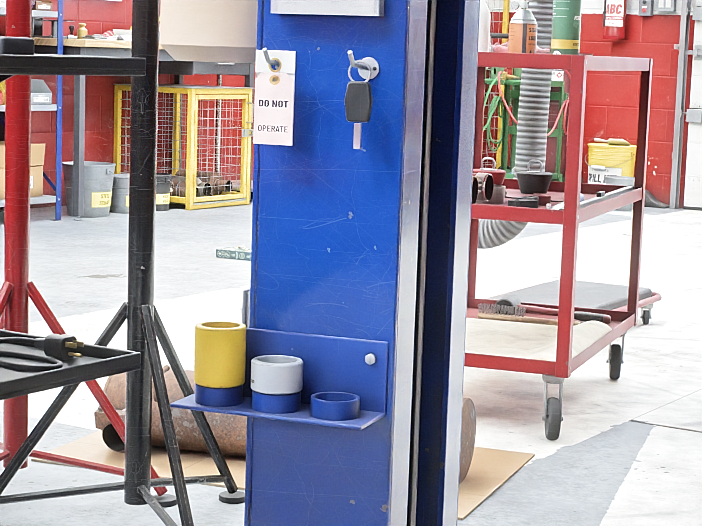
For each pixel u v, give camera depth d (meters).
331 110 1.906
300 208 1.934
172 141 8.816
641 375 4.575
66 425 3.742
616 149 9.808
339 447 1.950
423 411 2.219
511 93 10.185
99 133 9.005
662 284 6.477
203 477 3.074
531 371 3.738
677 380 4.521
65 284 5.930
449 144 2.164
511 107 10.511
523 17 3.708
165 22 2.065
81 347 1.866
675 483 3.409
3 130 8.301
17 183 3.040
